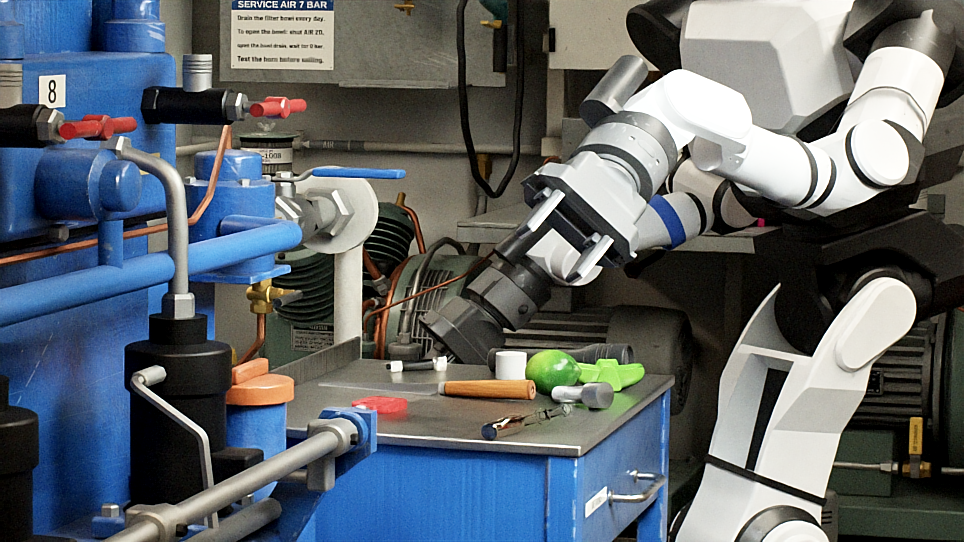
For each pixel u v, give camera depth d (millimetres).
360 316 2889
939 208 4317
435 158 4782
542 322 4339
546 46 4545
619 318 4307
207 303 2544
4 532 1703
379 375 2666
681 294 4636
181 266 2085
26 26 2116
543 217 2124
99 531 2064
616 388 2554
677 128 2266
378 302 4336
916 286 2856
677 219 3063
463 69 4108
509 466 2271
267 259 2491
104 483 2204
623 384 2559
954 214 4461
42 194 1974
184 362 2051
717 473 2817
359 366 2731
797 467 2783
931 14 2572
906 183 2416
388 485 2311
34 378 2061
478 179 4194
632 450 2505
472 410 2438
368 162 4827
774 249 2846
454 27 4455
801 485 2788
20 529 1715
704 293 4621
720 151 2334
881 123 2412
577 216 2168
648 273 4655
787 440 2773
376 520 2317
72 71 2041
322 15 4535
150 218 2245
